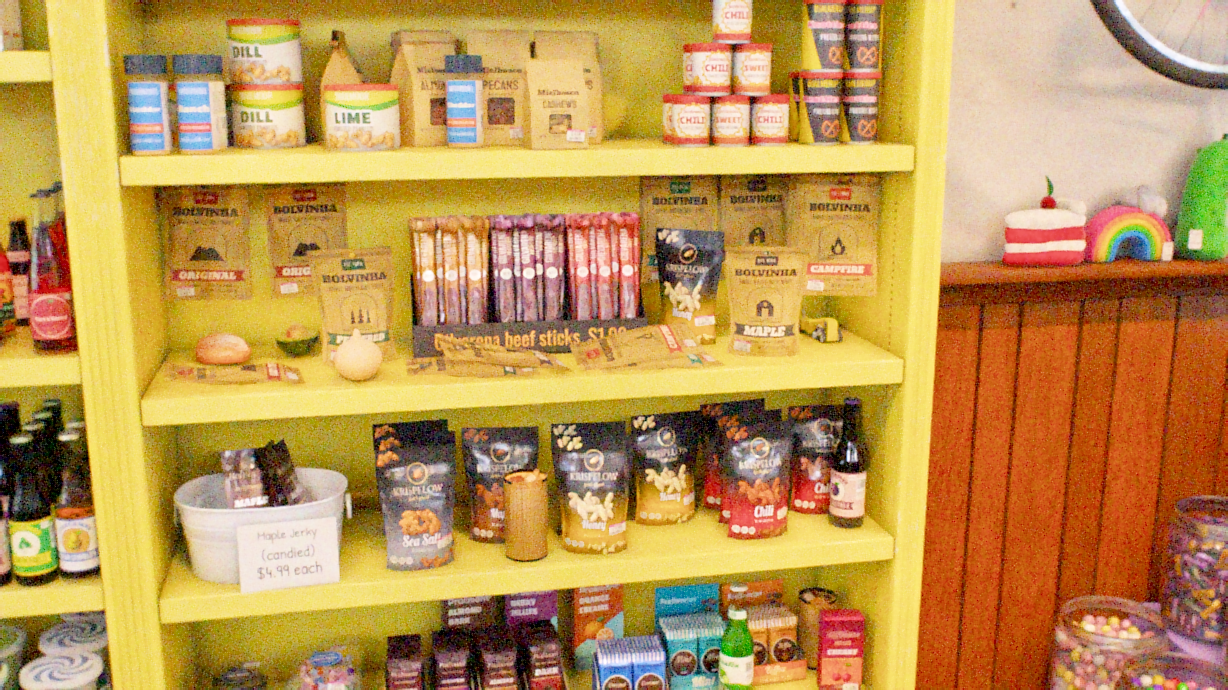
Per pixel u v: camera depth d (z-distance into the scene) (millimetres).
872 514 2215
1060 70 2423
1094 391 2571
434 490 1976
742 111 1928
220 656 2270
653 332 2039
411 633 2342
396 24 2095
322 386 1879
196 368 1920
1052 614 2674
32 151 2014
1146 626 2597
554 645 2181
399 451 1959
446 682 2138
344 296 1993
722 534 2138
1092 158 2480
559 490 2049
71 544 1832
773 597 2398
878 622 2210
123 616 1856
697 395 2362
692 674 2269
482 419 2280
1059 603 2670
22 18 1968
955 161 2416
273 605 1909
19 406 1991
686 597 2344
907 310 2035
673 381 1971
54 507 1892
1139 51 2132
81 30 1671
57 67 1672
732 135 1931
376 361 1899
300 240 2078
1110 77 2449
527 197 2208
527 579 1991
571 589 2319
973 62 2379
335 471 2241
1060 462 2594
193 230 2035
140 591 1855
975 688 2672
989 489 2569
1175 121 2502
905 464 2089
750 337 2066
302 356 2076
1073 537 2640
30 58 1667
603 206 2242
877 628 2216
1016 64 2400
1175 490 2673
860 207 2099
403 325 2210
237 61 1869
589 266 2116
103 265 1744
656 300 2303
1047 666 2702
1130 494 2649
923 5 1926
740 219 2230
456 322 2071
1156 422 2624
